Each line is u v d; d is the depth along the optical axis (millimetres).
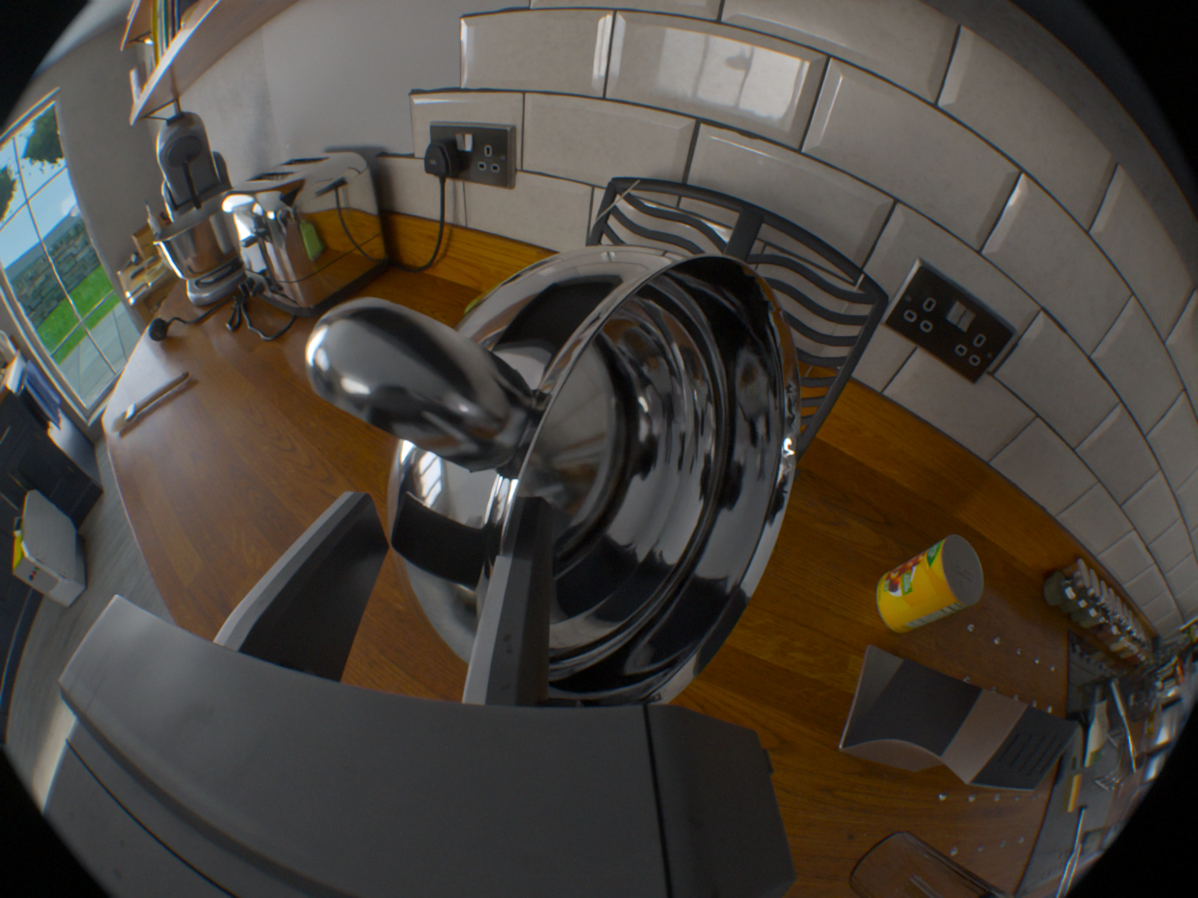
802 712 268
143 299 844
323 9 272
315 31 308
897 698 219
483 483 80
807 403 298
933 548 284
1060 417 236
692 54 237
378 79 370
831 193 274
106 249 869
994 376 280
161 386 392
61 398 841
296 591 57
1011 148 134
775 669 294
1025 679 247
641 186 292
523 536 78
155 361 440
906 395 364
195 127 328
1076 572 260
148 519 284
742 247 276
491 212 474
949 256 242
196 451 354
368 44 323
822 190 277
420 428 60
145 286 874
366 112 422
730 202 267
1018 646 280
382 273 607
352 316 55
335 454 383
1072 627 277
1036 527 320
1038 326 212
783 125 252
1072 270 151
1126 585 200
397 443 99
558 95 321
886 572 356
